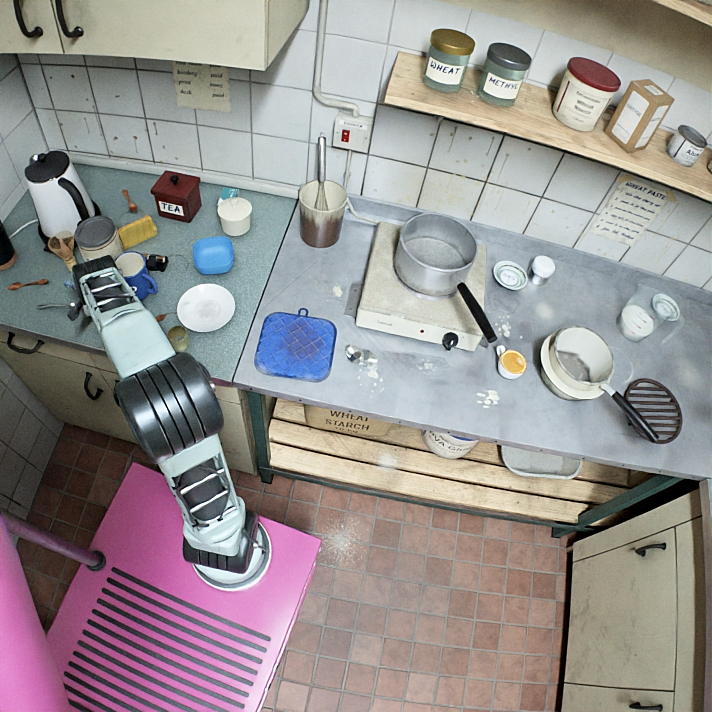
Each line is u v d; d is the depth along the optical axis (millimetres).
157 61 1086
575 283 1361
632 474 1763
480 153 1174
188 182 1249
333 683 1509
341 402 1092
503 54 835
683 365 1262
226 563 915
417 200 1339
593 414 1148
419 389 1130
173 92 1160
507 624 1668
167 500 1180
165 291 1186
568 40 885
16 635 107
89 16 708
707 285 1351
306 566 1142
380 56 1008
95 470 1782
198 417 589
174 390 571
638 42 844
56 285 1158
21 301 1122
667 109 831
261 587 1104
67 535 1639
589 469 1797
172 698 942
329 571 1711
